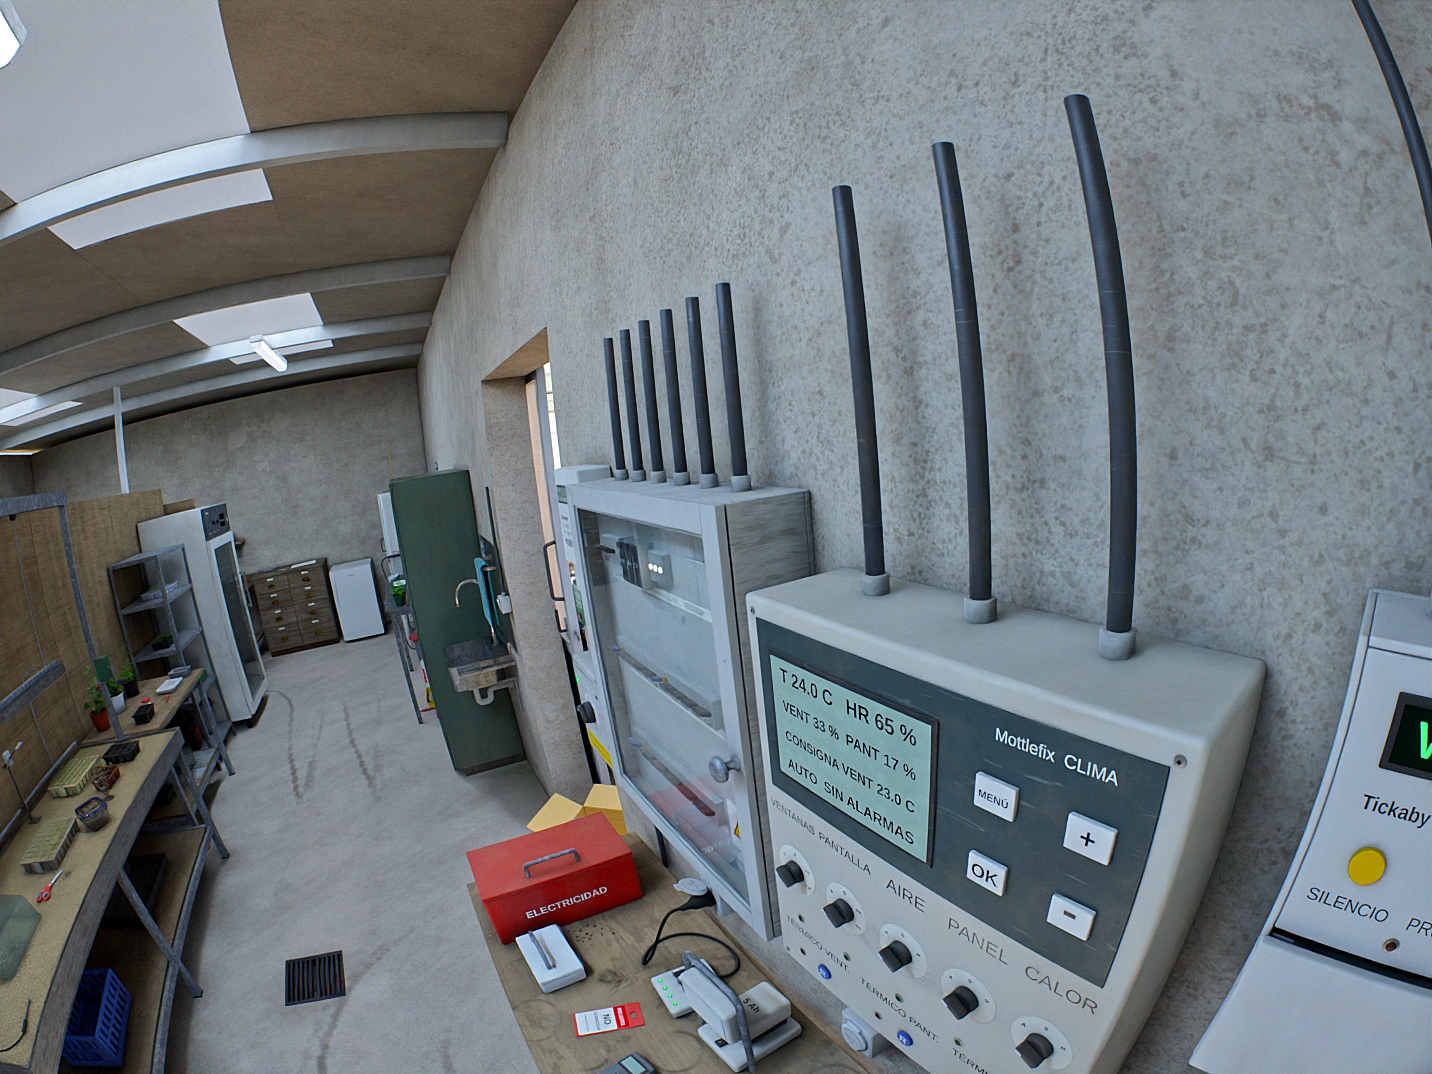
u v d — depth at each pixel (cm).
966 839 40.7
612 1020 94.0
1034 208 40.3
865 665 47.4
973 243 45.9
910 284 52.6
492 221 197.0
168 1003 107.3
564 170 124.0
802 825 60.5
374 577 651.0
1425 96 13.2
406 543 309.1
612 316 111.2
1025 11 34.0
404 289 356.4
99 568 250.1
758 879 74.6
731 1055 83.5
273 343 365.0
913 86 45.6
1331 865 20.8
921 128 46.5
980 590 46.0
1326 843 21.2
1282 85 21.3
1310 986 19.5
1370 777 19.3
